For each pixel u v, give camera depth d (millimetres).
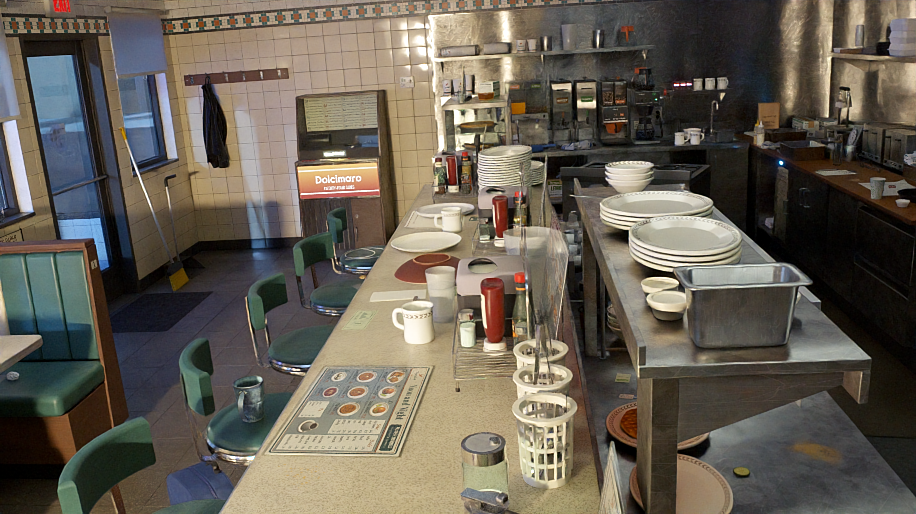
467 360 1812
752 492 1647
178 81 7267
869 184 4572
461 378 1725
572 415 1314
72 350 3766
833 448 1791
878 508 1556
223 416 2390
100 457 1776
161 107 7139
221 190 7524
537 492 1335
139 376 4733
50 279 3695
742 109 6937
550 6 6829
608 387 2189
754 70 6837
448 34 6963
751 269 1138
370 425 1607
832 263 4821
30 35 5067
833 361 1042
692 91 6706
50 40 5432
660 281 1339
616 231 1781
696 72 6883
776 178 5869
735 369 1056
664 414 1087
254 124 7323
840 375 1063
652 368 1064
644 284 1332
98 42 5921
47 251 3718
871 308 4277
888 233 4036
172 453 3779
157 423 4103
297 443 1551
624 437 1876
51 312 3732
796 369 1049
